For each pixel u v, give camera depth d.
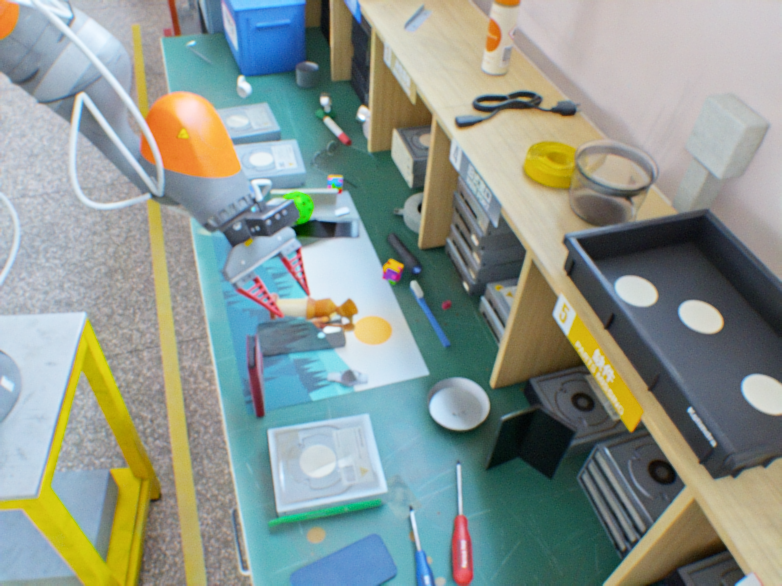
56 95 0.835
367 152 1.632
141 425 1.979
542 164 1.025
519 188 1.016
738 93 0.915
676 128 1.049
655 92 1.080
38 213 2.644
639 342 0.736
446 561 0.943
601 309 0.815
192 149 0.917
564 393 1.118
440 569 0.934
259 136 1.640
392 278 1.327
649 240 0.904
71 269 2.429
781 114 0.853
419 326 1.262
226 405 1.109
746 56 0.889
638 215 0.986
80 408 2.007
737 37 0.897
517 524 0.989
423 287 1.338
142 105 3.273
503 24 1.200
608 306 0.798
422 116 1.641
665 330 0.814
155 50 3.706
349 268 1.363
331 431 1.039
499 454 1.025
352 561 0.927
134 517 1.621
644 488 0.906
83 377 2.089
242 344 1.203
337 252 1.396
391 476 1.034
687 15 0.977
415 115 1.633
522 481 1.041
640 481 0.913
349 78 1.933
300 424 1.091
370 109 1.587
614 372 0.772
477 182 1.050
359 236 1.435
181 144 0.912
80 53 0.820
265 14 1.804
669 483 0.917
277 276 1.334
